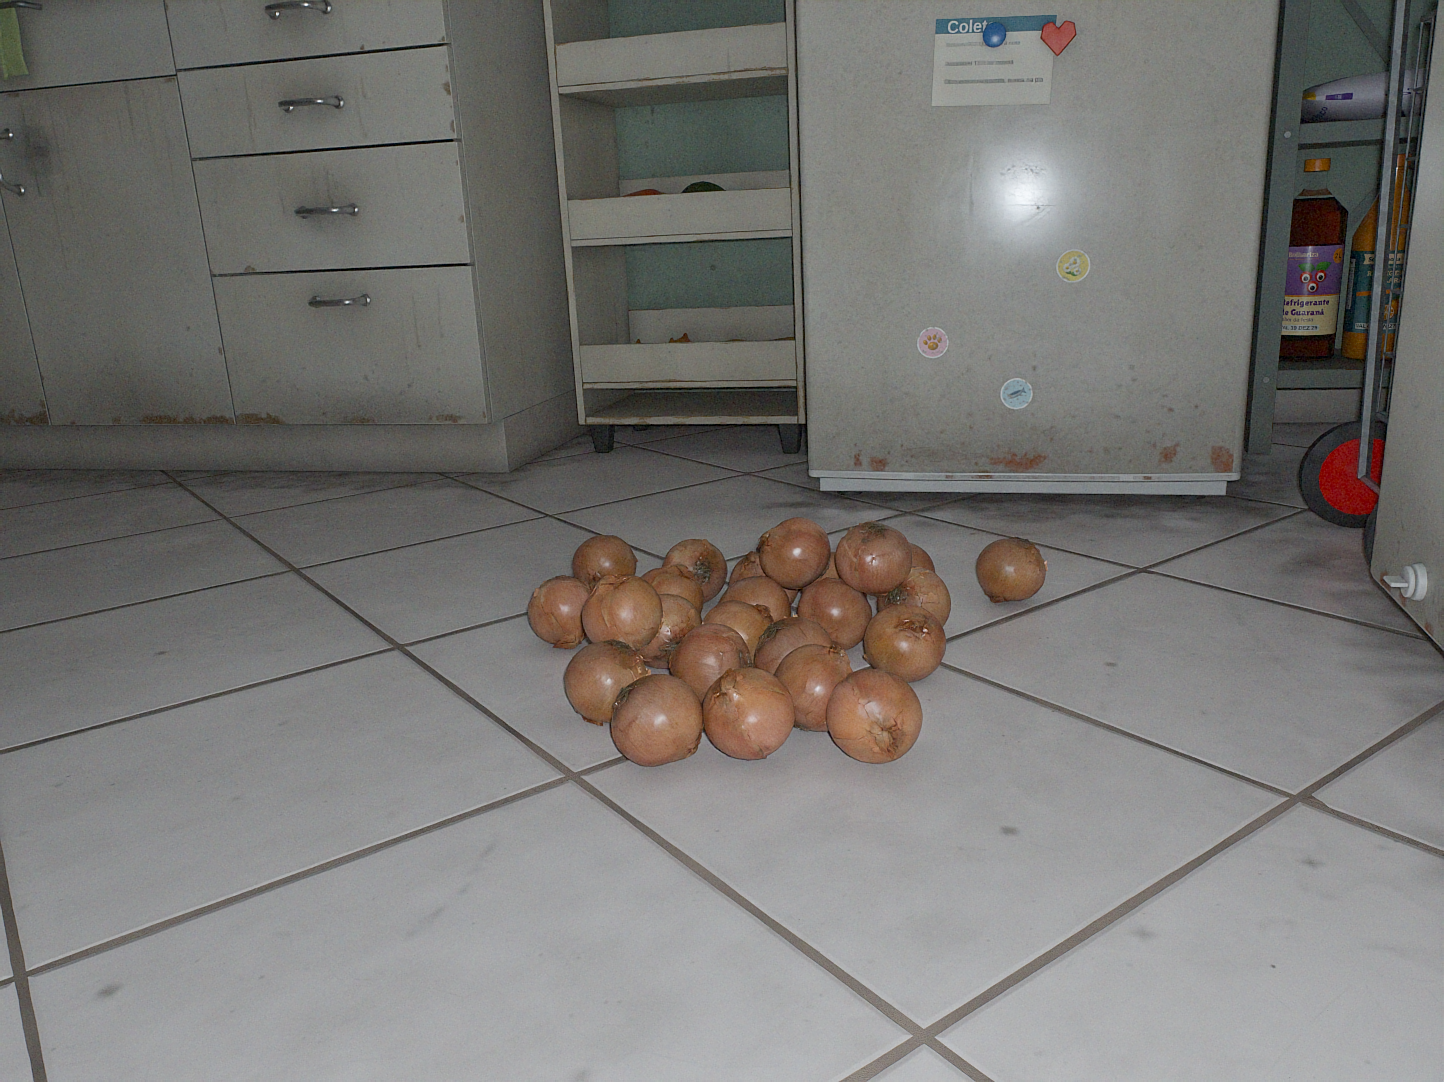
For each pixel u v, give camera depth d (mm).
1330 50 1925
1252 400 1845
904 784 851
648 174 2275
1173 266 1455
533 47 2077
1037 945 658
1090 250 1471
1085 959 644
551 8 1920
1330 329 1877
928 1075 564
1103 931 668
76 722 1041
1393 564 1033
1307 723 915
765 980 640
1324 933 656
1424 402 965
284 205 1912
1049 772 858
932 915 691
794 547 1113
